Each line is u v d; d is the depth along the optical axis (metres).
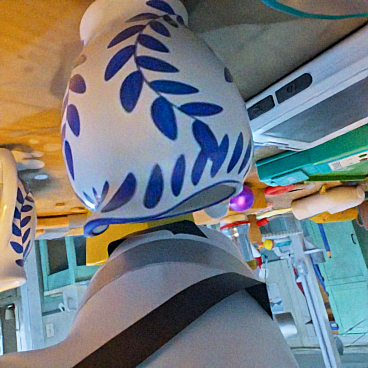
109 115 0.118
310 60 0.238
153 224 0.316
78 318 0.111
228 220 0.601
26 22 0.154
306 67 0.230
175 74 0.121
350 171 0.582
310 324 4.878
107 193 0.113
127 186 0.113
